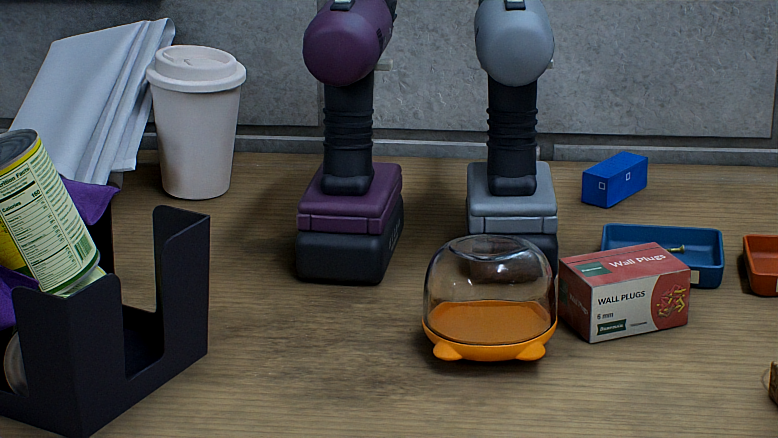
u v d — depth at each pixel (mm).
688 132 1436
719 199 1357
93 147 1318
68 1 1460
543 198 1185
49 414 988
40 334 957
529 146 1185
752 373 1054
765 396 1024
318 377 1058
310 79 1462
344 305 1166
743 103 1418
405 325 1132
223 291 1193
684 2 1386
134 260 1252
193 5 1446
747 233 1284
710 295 1172
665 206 1344
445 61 1438
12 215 987
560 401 1022
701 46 1401
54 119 1349
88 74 1382
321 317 1147
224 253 1262
